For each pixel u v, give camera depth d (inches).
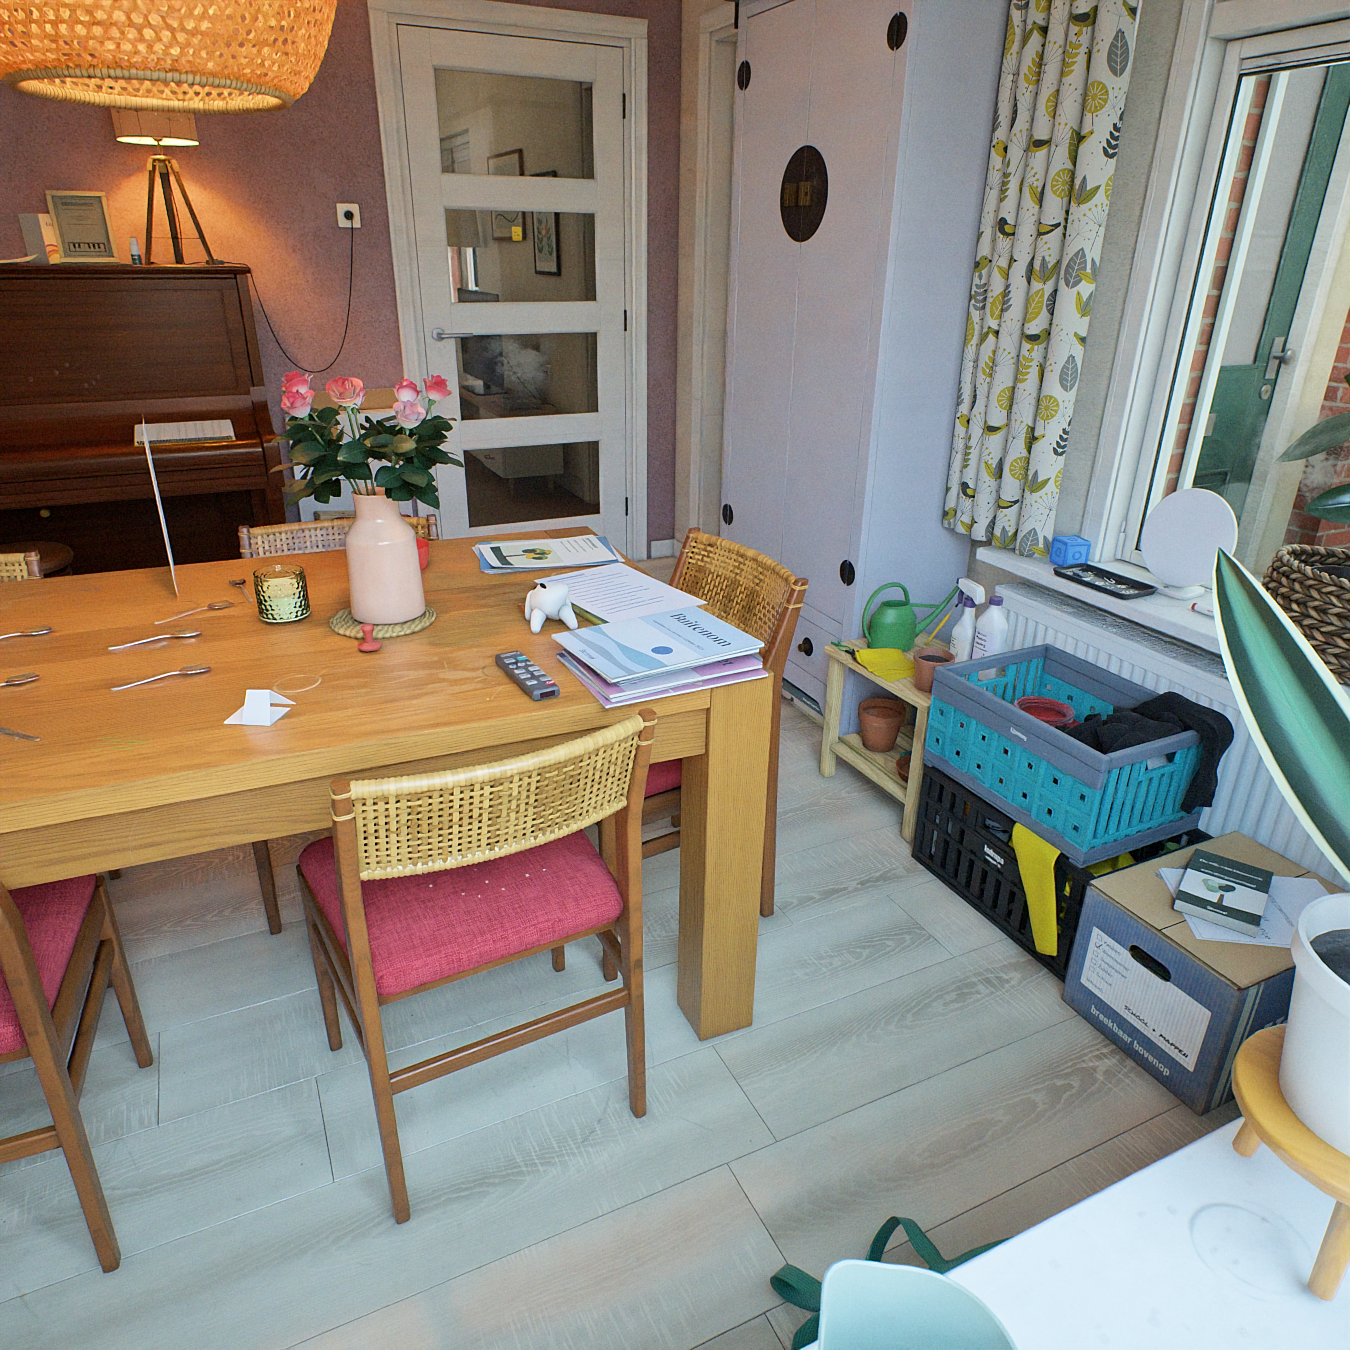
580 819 54.12
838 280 99.16
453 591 75.26
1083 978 74.12
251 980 77.69
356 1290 54.78
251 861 92.63
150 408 125.99
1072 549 92.81
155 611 70.40
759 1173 62.03
